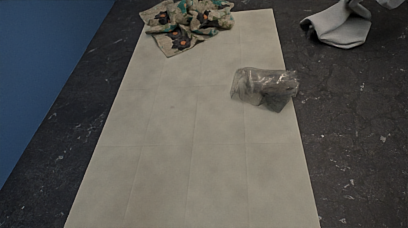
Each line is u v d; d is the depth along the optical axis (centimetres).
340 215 39.3
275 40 70.5
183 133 53.6
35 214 46.0
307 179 43.6
